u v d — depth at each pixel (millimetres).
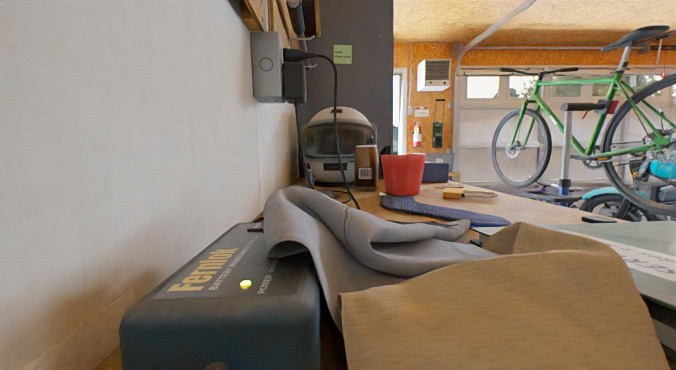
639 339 118
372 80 1111
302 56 445
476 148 3628
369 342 117
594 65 3546
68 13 121
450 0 2501
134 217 160
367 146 679
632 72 3527
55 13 115
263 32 420
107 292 139
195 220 234
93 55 134
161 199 187
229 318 100
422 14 2749
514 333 114
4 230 95
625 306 130
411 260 166
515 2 2554
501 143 3594
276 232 138
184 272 131
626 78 3617
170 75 201
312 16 1011
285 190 232
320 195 217
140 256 165
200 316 100
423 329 117
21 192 101
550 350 108
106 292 139
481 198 564
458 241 301
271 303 104
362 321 124
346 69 1102
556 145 3629
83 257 126
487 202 520
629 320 125
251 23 390
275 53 423
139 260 164
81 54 127
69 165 120
